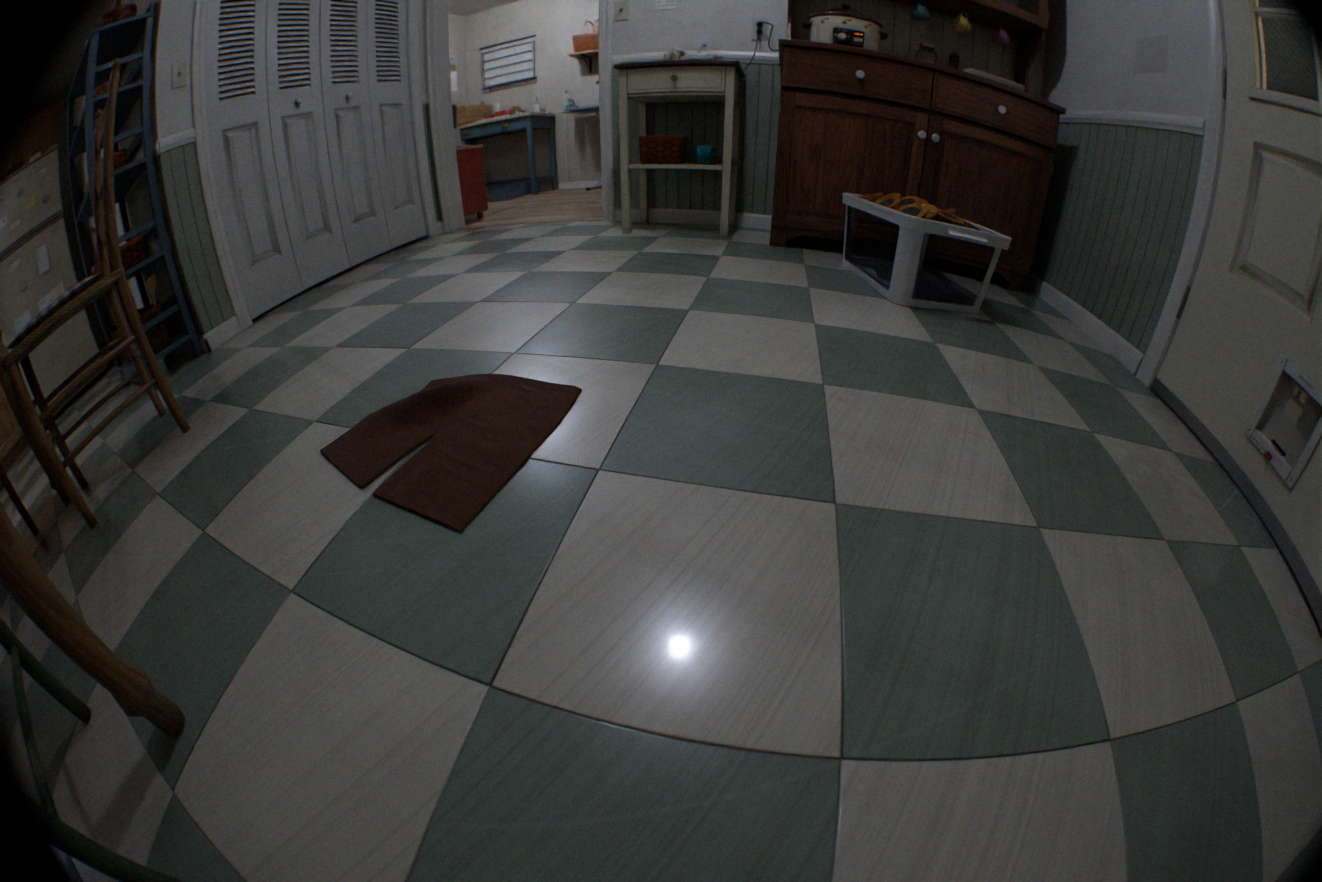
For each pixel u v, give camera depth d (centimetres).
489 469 55.8
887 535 48.4
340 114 131.6
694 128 179.1
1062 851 18.1
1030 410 72.9
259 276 121.7
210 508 45.8
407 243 214.7
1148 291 86.9
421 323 101.8
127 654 22.4
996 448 62.4
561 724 31.3
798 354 85.7
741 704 33.4
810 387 75.3
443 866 20.3
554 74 351.1
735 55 152.1
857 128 132.1
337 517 47.7
